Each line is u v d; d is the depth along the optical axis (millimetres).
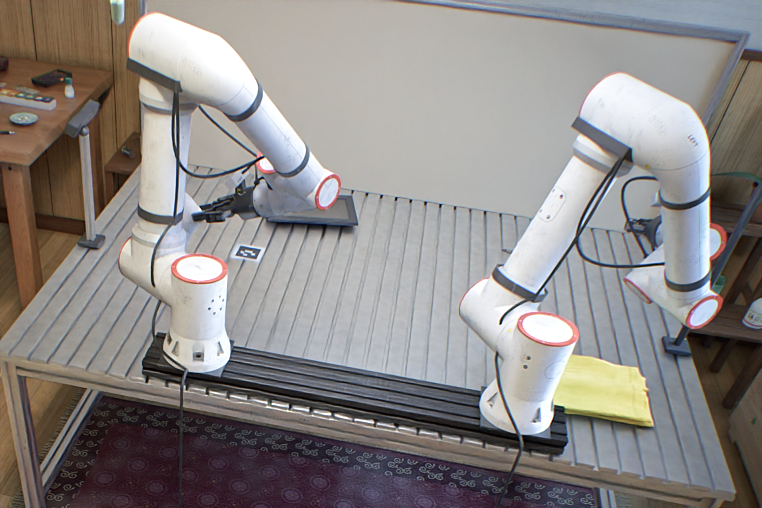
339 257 2217
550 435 1647
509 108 2274
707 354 3244
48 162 3444
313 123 2425
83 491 2466
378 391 1720
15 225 2748
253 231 2297
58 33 3071
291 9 2230
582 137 1457
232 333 1937
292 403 1735
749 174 2766
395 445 1745
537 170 2370
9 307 3186
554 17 2085
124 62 3091
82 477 2509
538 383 1564
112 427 2690
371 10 2187
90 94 2924
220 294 1629
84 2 2975
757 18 2566
